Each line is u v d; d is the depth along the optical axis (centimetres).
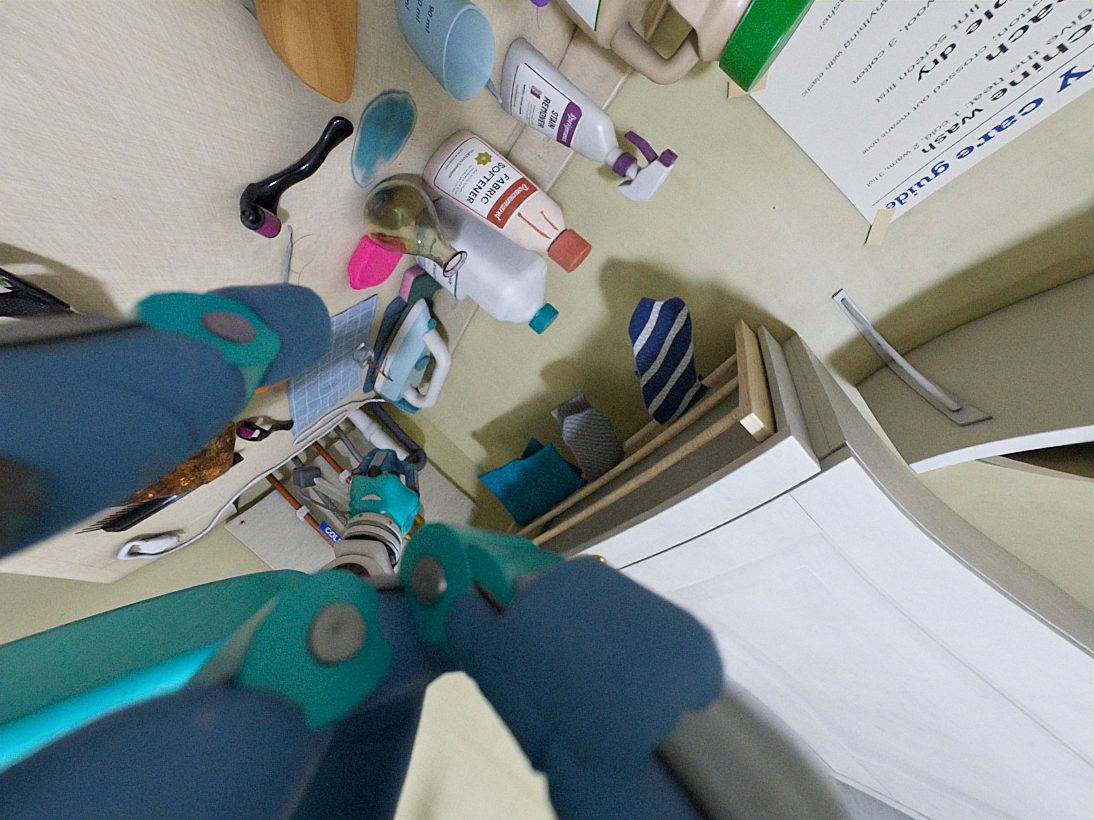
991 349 35.8
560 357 71.1
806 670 42.9
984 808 41.7
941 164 34.8
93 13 17.8
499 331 73.7
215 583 21.6
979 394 33.2
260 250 28.6
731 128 40.1
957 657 31.7
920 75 32.9
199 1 19.0
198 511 48.0
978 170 34.6
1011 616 27.2
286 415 52.1
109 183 20.5
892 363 44.8
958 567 26.5
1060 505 47.7
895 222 38.1
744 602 40.2
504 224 40.7
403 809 49.2
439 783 52.1
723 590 40.7
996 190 34.9
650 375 50.1
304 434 61.3
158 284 24.7
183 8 18.9
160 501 39.6
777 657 44.0
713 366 59.5
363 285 44.2
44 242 20.9
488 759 56.8
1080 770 33.6
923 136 34.3
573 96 34.8
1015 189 34.6
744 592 39.2
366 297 51.5
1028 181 34.3
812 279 45.7
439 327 77.2
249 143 22.9
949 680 33.8
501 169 38.9
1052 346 32.7
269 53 21.2
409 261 54.9
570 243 40.2
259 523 57.3
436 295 73.0
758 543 34.3
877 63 33.3
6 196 19.4
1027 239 35.9
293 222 29.5
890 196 37.0
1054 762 34.0
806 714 48.5
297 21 18.9
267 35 19.5
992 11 31.1
